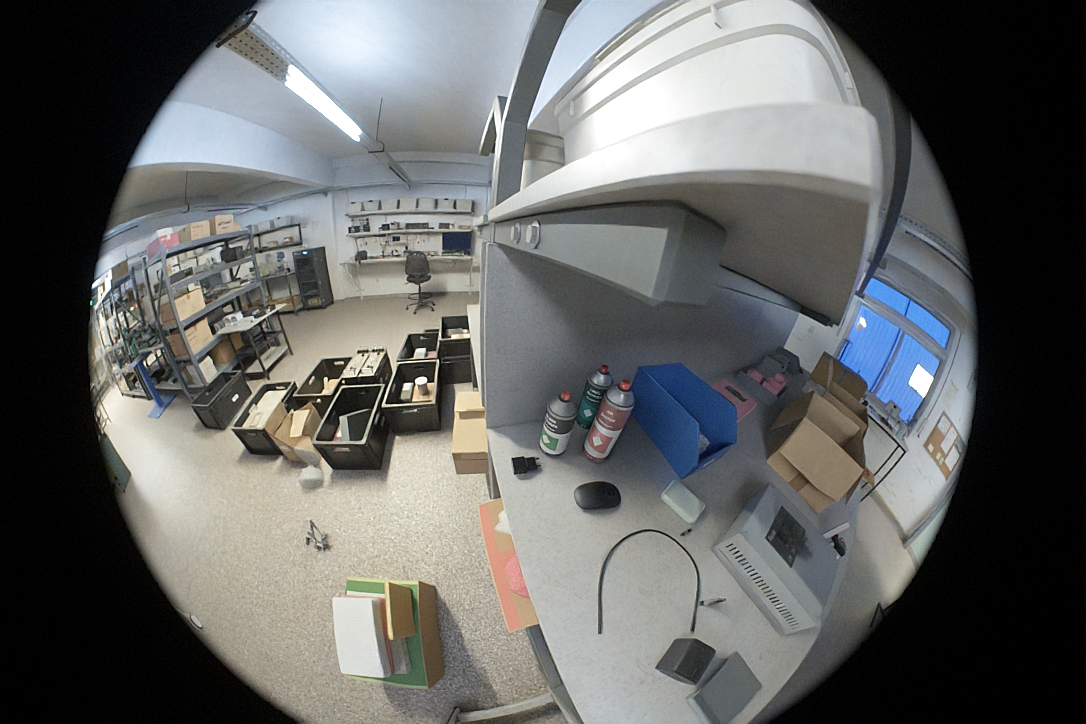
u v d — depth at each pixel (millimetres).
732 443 447
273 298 3246
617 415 398
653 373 642
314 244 3213
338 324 3008
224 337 1160
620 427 417
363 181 3040
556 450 466
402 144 2636
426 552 841
